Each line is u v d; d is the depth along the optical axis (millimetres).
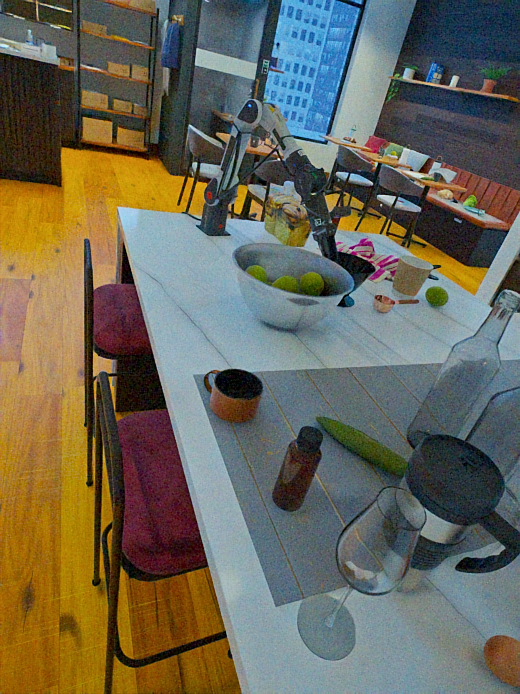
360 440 684
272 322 957
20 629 1130
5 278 2565
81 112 5731
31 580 1233
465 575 560
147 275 1082
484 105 5348
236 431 688
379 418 797
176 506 792
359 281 1129
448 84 5847
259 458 651
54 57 3668
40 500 1441
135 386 1807
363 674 438
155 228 1370
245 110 1185
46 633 1135
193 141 3870
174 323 921
